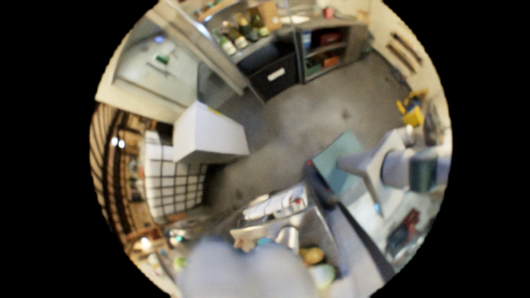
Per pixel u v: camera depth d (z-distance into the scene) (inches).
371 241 8.13
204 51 26.07
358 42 22.58
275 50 39.77
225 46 19.56
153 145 24.65
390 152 8.29
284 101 53.65
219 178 59.98
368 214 29.71
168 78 37.44
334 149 32.49
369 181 9.82
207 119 31.17
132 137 79.77
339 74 45.23
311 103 48.92
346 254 10.26
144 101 21.12
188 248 10.33
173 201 34.06
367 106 38.24
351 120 41.21
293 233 10.34
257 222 31.58
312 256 8.04
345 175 29.78
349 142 30.87
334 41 27.47
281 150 50.48
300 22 18.31
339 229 21.55
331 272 5.06
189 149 24.42
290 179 47.13
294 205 27.59
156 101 28.41
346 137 31.47
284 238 9.12
